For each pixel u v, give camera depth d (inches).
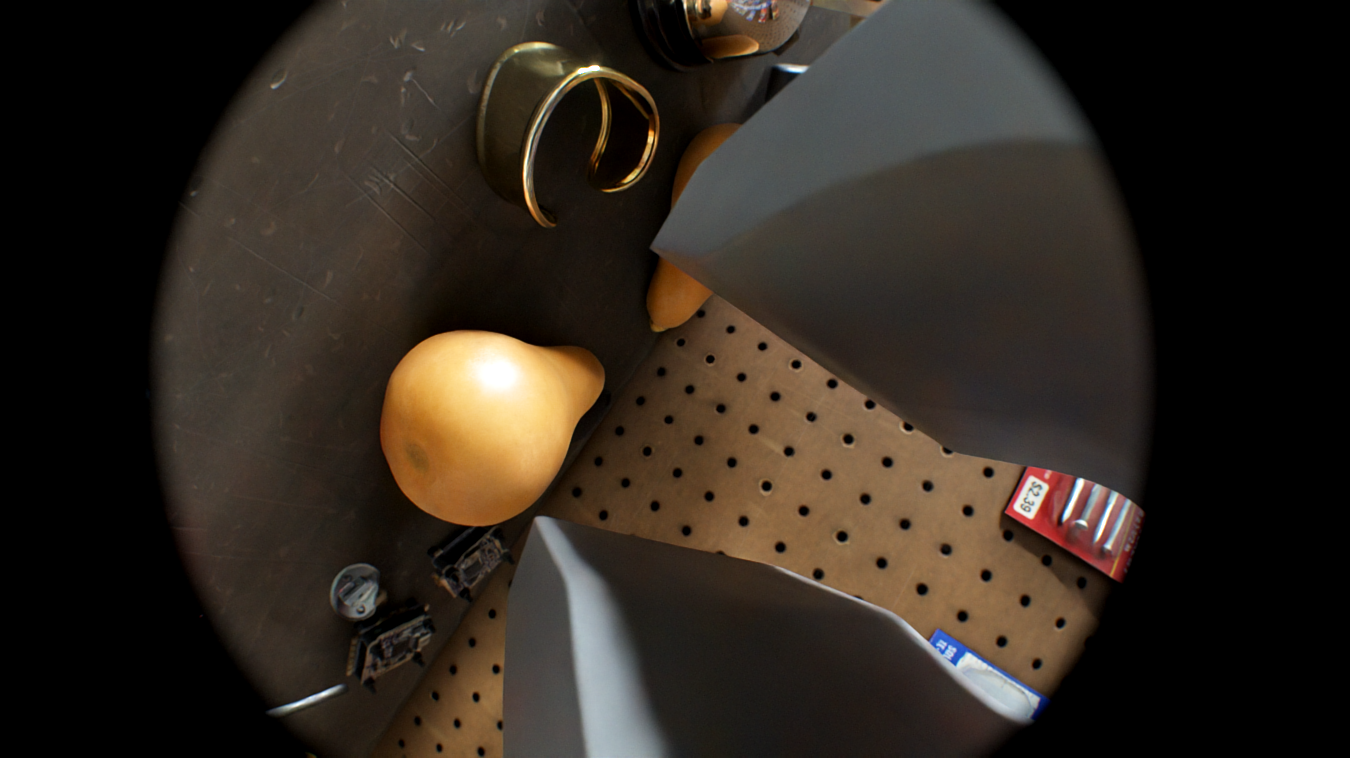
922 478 9.62
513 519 11.05
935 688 2.28
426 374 5.10
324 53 3.62
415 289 5.86
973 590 8.62
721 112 9.34
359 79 4.03
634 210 8.75
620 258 9.18
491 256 6.61
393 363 6.15
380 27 3.89
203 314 3.88
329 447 5.91
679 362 12.21
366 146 4.45
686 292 9.54
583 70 4.72
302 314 4.78
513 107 4.83
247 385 4.60
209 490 4.66
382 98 4.31
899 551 9.31
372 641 7.78
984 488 9.17
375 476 6.85
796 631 2.12
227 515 5.00
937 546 9.11
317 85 3.74
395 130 4.61
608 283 9.29
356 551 7.24
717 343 12.06
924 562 9.09
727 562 3.15
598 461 11.98
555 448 5.83
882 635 2.60
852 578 9.42
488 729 10.50
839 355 2.14
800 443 10.64
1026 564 8.44
